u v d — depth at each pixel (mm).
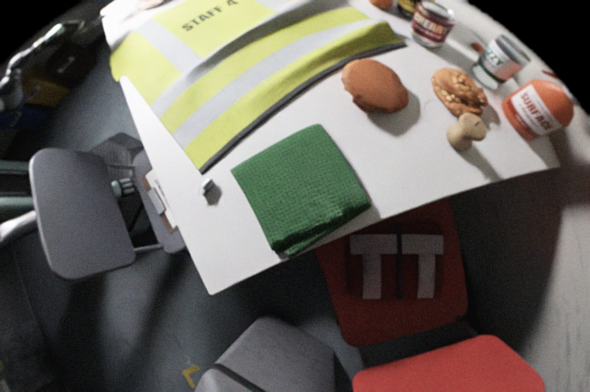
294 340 978
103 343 1456
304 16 208
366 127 281
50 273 1403
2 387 1096
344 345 1142
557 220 283
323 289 1085
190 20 231
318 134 289
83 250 454
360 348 646
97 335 1449
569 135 114
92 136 1032
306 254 1054
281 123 303
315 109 286
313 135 291
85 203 467
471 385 382
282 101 286
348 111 277
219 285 401
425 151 273
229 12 218
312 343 1054
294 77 264
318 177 311
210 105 305
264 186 329
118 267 539
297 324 1157
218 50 251
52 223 384
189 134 328
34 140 1093
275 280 1115
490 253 639
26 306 1532
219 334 1252
